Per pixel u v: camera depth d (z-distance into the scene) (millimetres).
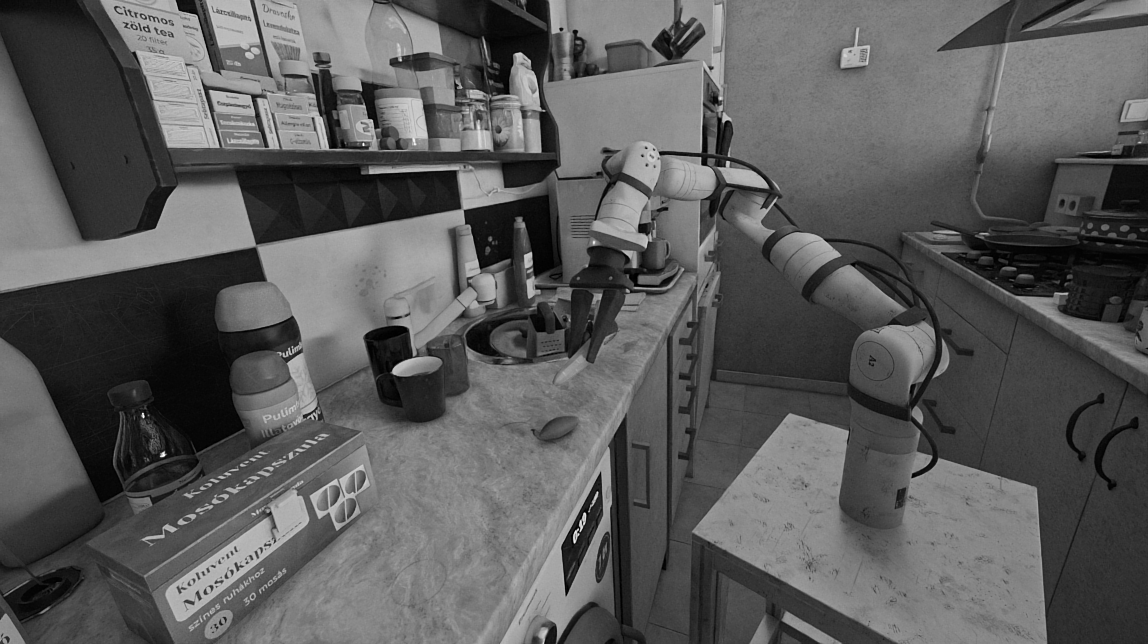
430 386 737
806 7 2069
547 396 821
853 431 719
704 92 1546
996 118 1945
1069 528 960
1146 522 778
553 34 1618
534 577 492
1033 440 1101
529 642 516
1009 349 1233
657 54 1726
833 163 2216
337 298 926
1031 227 1783
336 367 934
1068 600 949
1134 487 807
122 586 393
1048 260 1435
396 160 789
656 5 1677
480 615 422
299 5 814
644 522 1120
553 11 1693
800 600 634
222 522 412
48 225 545
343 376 950
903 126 2071
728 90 2287
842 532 719
